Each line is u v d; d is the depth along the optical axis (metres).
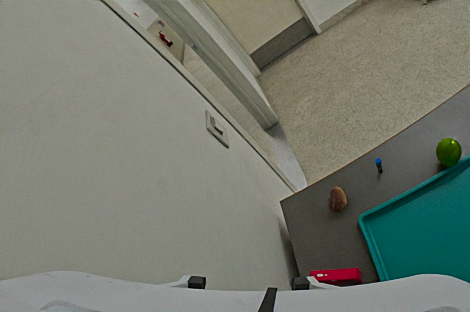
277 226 0.587
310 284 0.116
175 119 0.442
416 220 0.338
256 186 0.614
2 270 0.116
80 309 0.070
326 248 0.447
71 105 0.247
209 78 3.974
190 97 0.571
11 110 0.178
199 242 0.306
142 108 0.369
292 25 2.518
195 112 0.543
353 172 0.496
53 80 0.240
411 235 0.332
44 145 0.194
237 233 0.400
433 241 0.295
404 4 1.685
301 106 2.041
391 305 0.059
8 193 0.146
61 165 0.200
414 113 1.212
